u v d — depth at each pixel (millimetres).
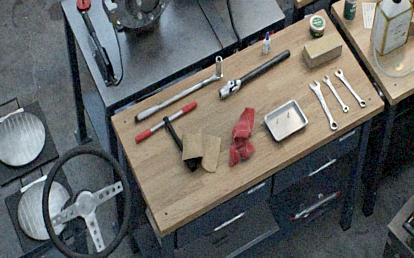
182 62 4048
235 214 3887
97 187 4718
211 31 4150
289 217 4427
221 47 4100
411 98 4764
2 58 5177
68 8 4212
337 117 3899
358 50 4134
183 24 4170
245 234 4364
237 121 3859
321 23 4120
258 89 3973
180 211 3631
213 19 4190
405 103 4758
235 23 4180
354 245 4560
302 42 4126
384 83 4006
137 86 3970
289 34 4150
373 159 4378
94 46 4089
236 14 4210
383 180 4775
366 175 4568
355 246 4557
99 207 4653
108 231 4578
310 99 3949
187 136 3791
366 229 4612
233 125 3866
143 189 3683
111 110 3937
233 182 3710
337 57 4082
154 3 3974
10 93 5041
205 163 3747
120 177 3280
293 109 3913
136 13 3940
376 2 4271
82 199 3270
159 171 3732
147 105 3914
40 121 4889
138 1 3884
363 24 4193
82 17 4104
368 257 4524
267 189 3906
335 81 4006
